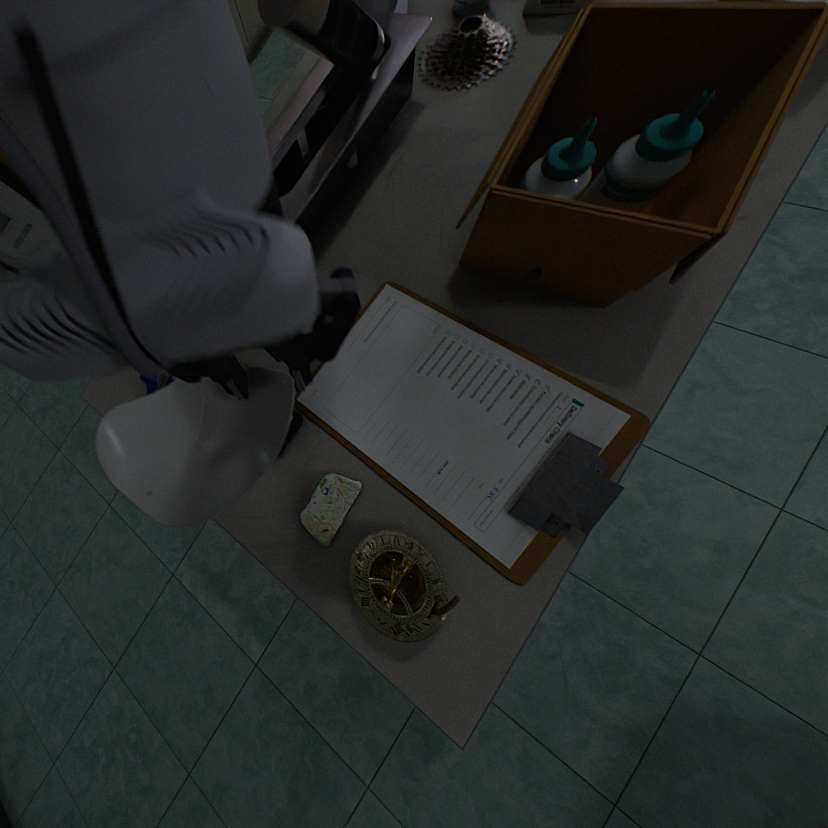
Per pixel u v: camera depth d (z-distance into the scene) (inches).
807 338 34.19
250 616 44.87
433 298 18.28
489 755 34.32
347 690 39.48
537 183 13.45
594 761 31.93
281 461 18.81
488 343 16.71
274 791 39.40
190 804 41.84
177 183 3.48
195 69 3.02
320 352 8.20
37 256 59.08
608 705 32.51
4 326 3.21
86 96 2.79
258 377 10.59
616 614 33.83
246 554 46.99
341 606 16.16
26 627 55.62
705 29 12.40
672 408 36.23
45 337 3.30
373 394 17.93
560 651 34.48
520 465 15.10
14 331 3.19
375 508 16.71
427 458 16.36
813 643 29.48
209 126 3.32
